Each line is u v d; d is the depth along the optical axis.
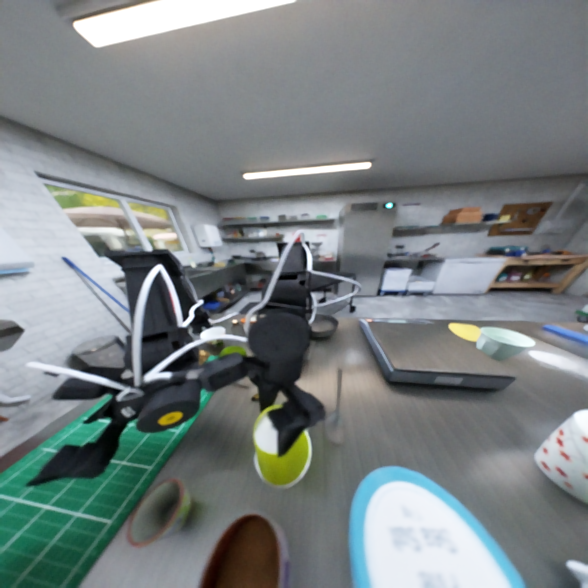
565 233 2.631
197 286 1.741
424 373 0.330
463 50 0.703
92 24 0.551
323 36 0.638
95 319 1.376
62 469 0.167
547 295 2.663
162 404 0.183
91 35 0.577
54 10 0.544
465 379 0.326
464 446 0.247
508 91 0.912
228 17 0.576
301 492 0.207
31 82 0.774
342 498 0.201
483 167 1.916
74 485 0.219
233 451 0.250
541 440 0.251
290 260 0.305
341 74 0.787
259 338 0.150
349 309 2.207
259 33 0.622
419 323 0.503
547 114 1.099
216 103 0.924
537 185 2.358
